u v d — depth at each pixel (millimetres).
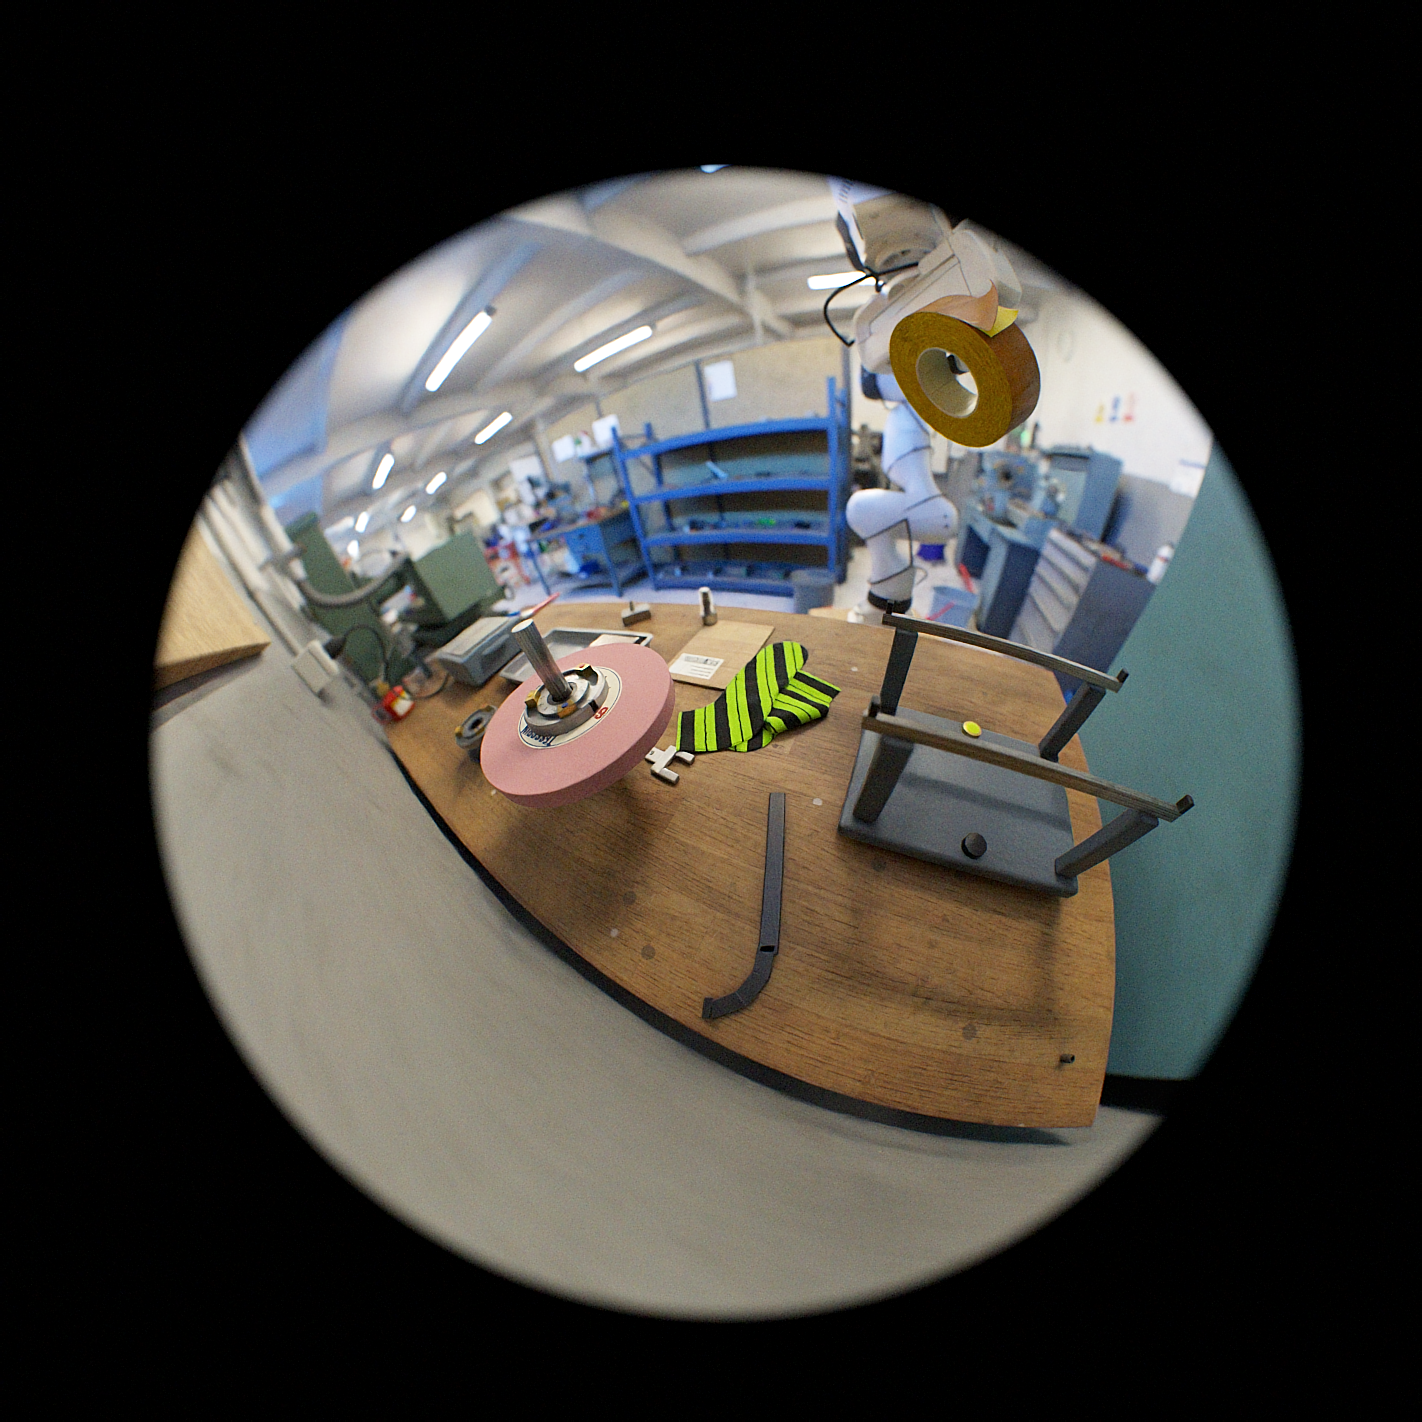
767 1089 157
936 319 82
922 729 162
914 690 379
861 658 435
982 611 1707
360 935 71
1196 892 125
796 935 223
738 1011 190
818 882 248
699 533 2304
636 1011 219
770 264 897
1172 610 208
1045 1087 91
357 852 120
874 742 298
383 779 310
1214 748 139
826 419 1286
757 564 2752
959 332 80
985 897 207
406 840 213
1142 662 293
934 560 2669
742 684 421
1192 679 180
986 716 332
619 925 244
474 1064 61
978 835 210
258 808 56
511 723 266
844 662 434
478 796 364
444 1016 73
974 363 96
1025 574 1311
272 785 75
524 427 4226
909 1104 121
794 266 896
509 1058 76
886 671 288
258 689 104
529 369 1942
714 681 435
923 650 433
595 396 3658
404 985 70
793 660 447
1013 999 148
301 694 207
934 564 2679
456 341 787
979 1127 114
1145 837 245
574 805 335
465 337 775
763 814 299
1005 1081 109
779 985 199
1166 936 148
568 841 305
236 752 54
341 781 173
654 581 2833
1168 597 213
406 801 328
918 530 523
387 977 66
